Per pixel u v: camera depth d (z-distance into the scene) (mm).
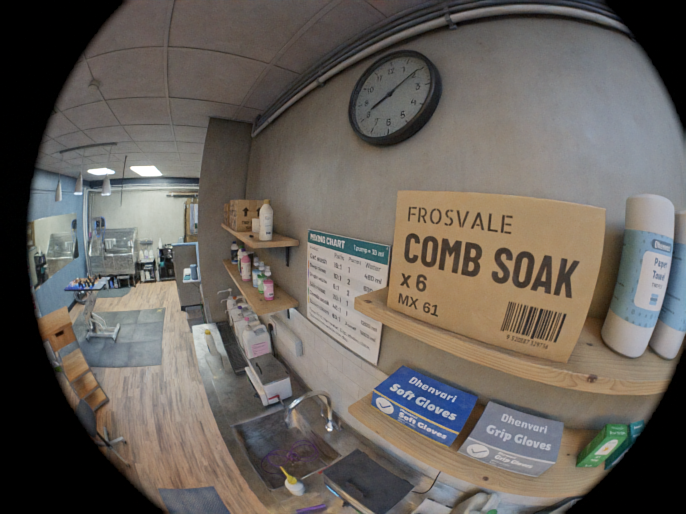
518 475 124
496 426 241
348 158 679
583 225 135
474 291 227
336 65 719
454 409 315
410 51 428
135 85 439
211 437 902
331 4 408
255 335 1143
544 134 279
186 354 1844
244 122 1477
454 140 426
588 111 188
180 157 2265
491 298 212
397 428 331
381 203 590
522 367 165
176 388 1244
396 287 308
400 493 304
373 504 262
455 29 353
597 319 201
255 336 1139
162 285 3484
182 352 1843
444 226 253
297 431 842
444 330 252
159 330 2018
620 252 177
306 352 953
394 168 552
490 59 319
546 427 182
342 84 693
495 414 274
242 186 1597
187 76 639
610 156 174
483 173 388
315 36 596
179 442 642
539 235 173
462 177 423
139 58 273
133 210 3086
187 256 2878
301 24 508
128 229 2994
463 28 337
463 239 237
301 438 795
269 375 892
